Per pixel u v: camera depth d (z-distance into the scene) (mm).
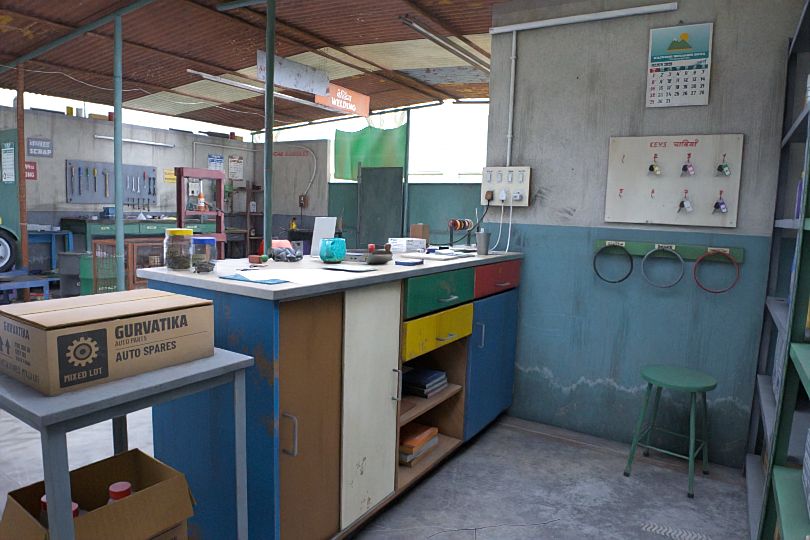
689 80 2265
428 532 1787
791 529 1058
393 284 1732
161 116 8005
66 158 6635
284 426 1368
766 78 2118
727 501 2014
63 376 925
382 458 1772
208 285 1371
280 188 9041
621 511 1942
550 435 2627
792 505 1153
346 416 1577
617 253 2485
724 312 2276
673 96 2305
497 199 2746
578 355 2638
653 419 2355
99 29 4421
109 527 1107
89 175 6892
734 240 2234
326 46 5096
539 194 2678
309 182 8682
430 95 7123
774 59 2096
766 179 2151
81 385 954
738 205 2215
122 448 1533
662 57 2314
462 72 5729
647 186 2388
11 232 4405
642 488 2114
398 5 3784
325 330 1477
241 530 1241
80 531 1060
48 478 865
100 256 4529
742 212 2209
